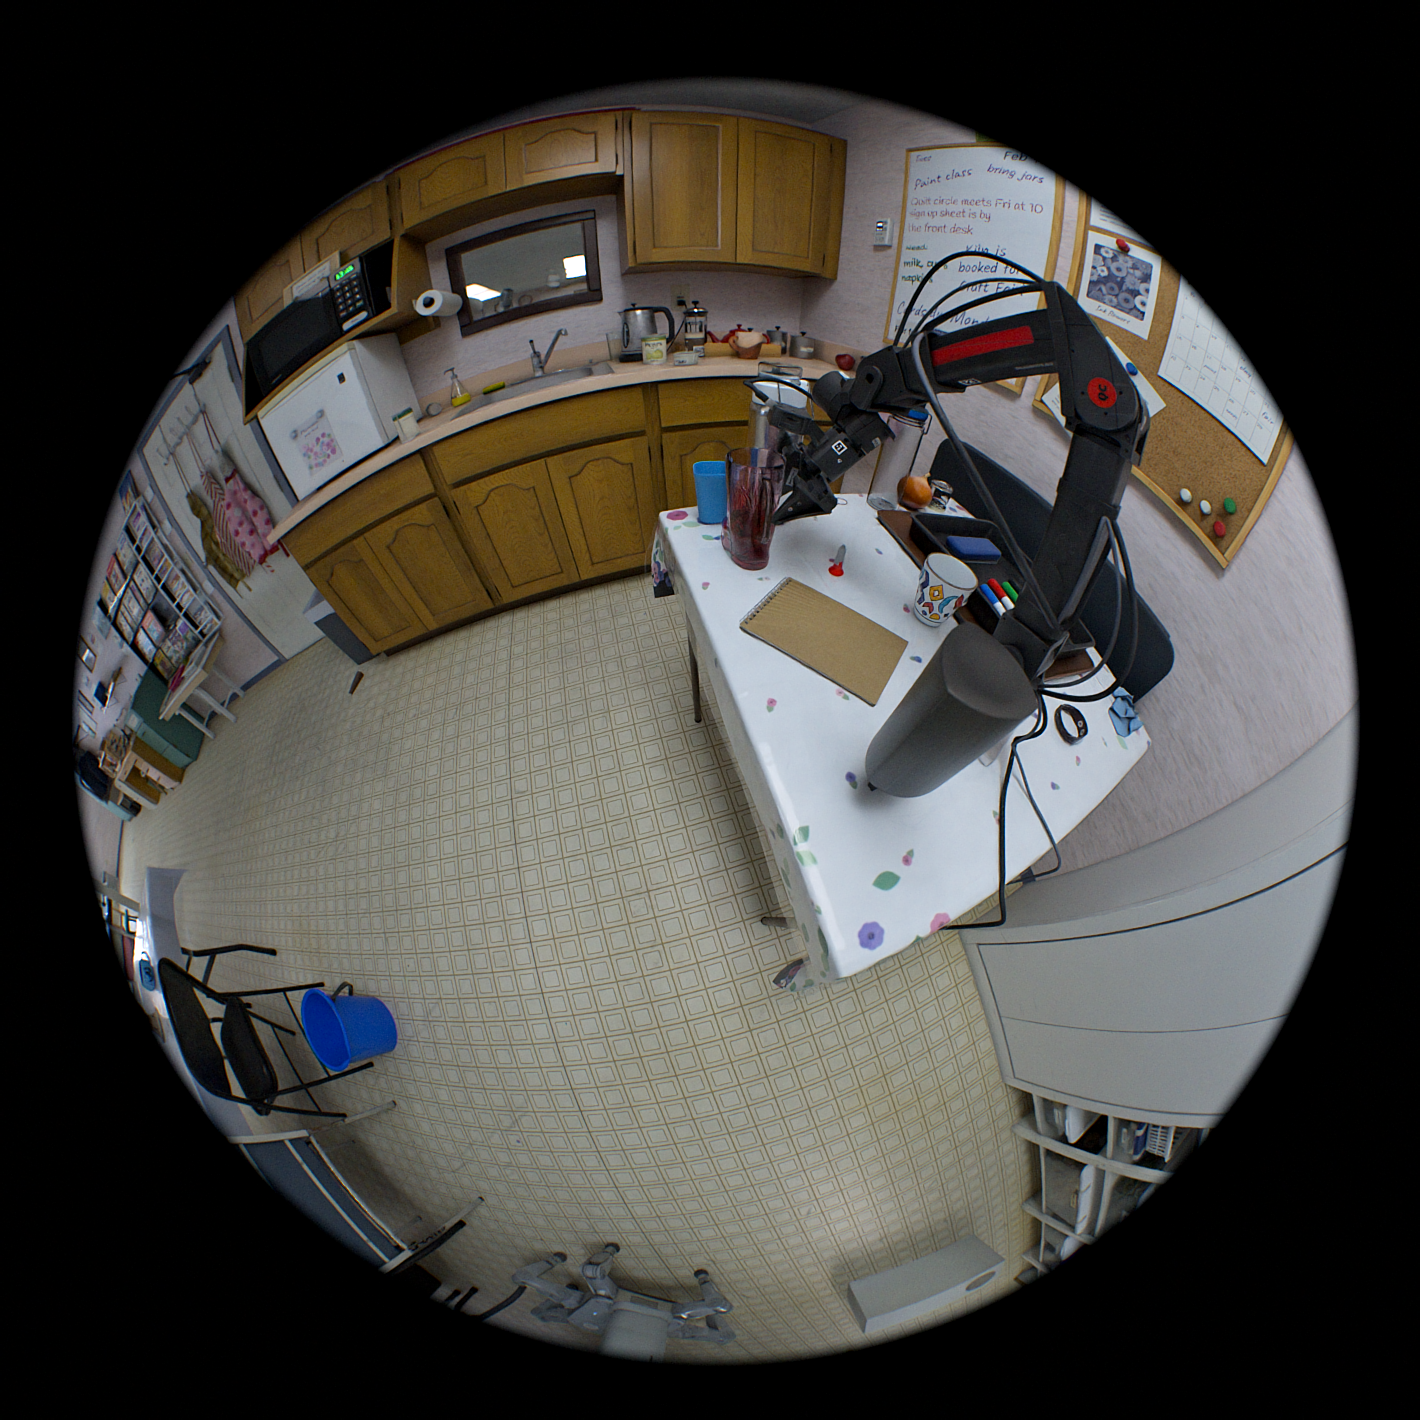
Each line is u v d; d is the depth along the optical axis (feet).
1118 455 0.377
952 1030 2.377
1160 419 0.615
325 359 1.055
